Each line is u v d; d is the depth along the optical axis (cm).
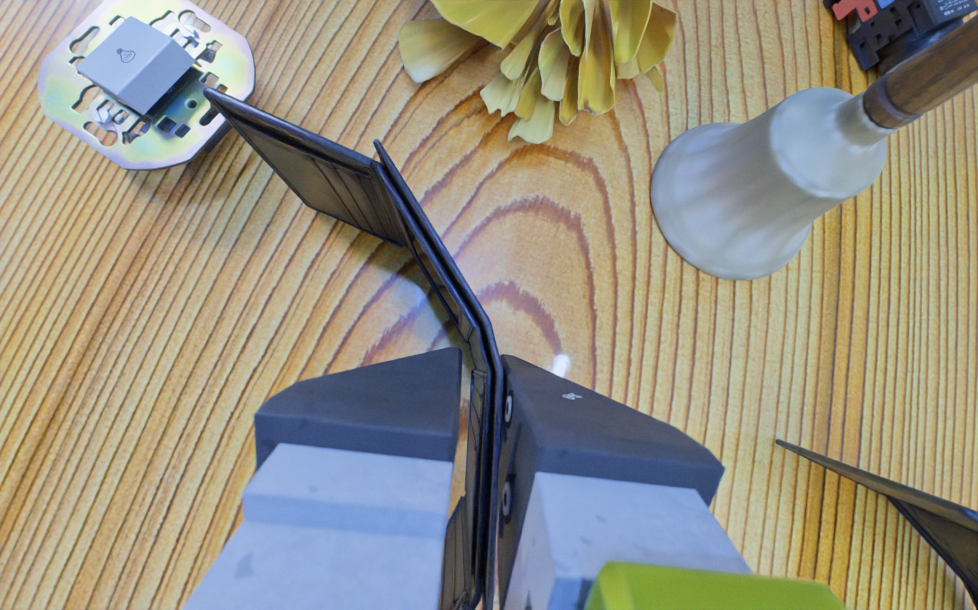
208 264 16.4
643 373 17.1
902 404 17.9
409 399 5.8
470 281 17.2
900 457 17.5
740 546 16.3
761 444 17.1
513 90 16.6
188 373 15.7
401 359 8.4
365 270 16.9
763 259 17.2
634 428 5.9
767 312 18.1
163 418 15.3
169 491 14.9
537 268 17.5
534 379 8.3
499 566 6.5
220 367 15.8
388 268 17.0
